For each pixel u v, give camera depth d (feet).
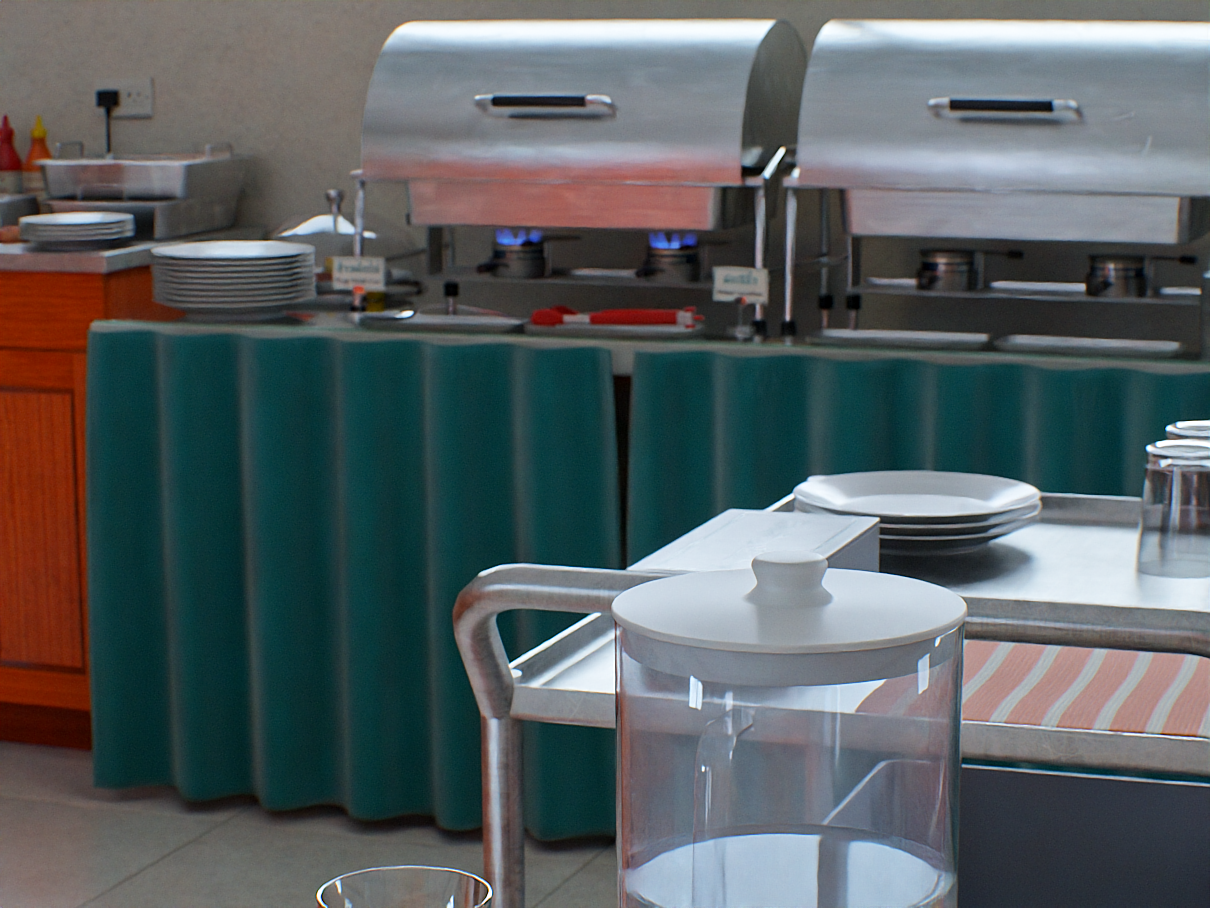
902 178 12.771
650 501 12.644
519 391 12.863
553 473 12.799
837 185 12.884
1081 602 4.672
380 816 13.392
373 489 13.129
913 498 7.066
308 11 15.626
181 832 13.463
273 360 13.199
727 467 12.489
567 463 12.834
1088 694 5.301
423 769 13.453
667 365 12.561
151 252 13.826
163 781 13.983
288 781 13.540
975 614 4.703
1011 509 6.686
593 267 15.276
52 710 14.987
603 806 13.124
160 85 16.027
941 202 12.899
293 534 13.358
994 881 7.305
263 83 15.795
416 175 13.613
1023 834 7.269
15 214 15.227
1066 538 6.955
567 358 12.749
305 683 13.518
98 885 12.624
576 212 13.542
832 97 12.907
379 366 13.064
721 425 12.519
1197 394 11.791
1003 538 6.962
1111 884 7.196
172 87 16.002
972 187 12.667
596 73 13.364
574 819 13.095
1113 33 12.744
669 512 12.689
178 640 13.599
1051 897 7.255
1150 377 11.784
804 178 12.934
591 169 13.289
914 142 12.734
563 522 12.864
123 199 15.130
